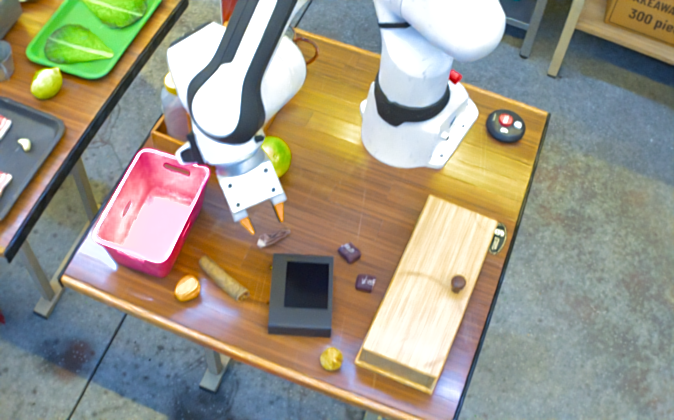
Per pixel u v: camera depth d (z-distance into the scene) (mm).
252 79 892
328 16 2593
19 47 1466
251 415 1861
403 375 1135
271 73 952
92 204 2014
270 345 1170
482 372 1953
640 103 2478
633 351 2001
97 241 1148
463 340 1191
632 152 2364
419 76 1189
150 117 2324
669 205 2264
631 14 2244
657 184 2303
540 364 1971
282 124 1393
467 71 2496
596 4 2355
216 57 895
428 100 1240
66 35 1479
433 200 1248
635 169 2328
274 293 1183
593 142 2374
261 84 912
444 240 1210
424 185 1341
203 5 2593
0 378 1859
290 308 1171
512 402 1912
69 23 1501
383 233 1285
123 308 1192
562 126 2399
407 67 1183
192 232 1266
